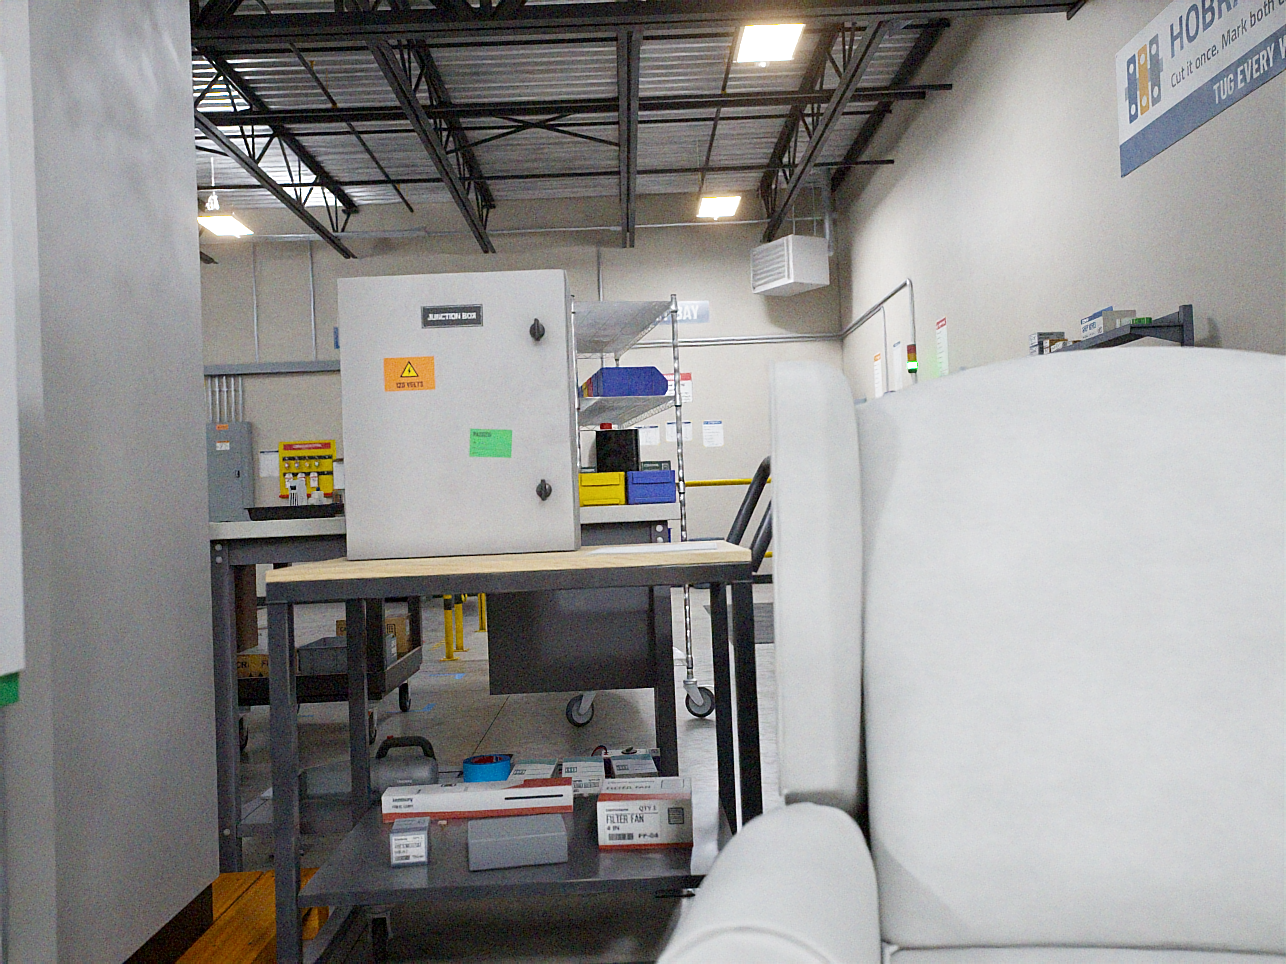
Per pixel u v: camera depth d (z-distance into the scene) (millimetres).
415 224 12093
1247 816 1061
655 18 5673
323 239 12081
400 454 2024
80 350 1712
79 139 1742
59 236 1665
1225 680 1110
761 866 877
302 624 9633
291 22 5682
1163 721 1105
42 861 1581
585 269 12097
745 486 12053
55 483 1620
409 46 7637
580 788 2623
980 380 1342
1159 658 1130
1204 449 1222
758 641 7050
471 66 8473
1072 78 5848
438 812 2155
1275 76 4089
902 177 9320
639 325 5292
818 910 802
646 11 5699
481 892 1767
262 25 5681
